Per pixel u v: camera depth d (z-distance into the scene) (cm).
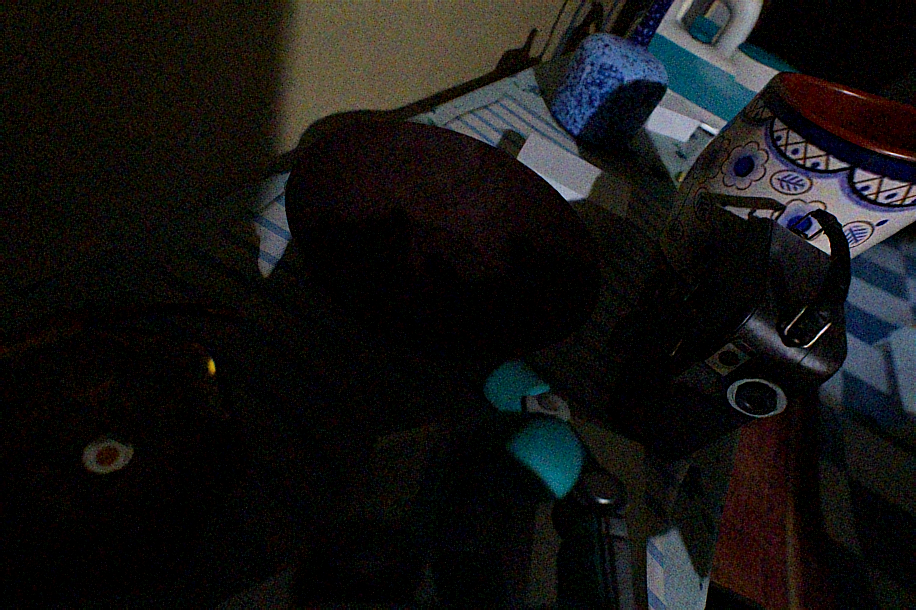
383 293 27.6
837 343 19.1
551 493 10.2
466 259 31.7
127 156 30.9
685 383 22.4
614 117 45.1
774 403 19.6
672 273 34.0
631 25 64.0
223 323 23.4
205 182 38.1
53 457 12.8
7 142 26.2
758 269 20.9
